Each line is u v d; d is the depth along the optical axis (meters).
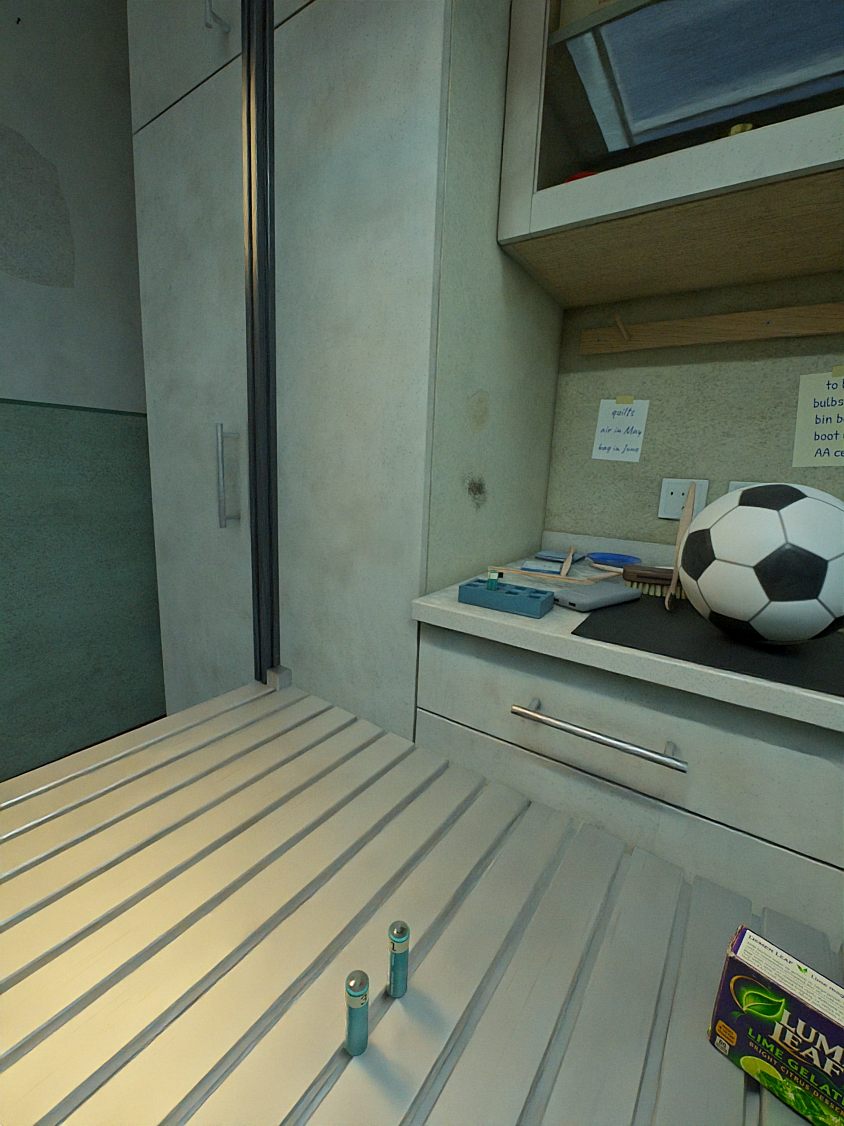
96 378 1.424
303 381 0.787
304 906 0.366
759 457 0.883
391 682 0.763
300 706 0.666
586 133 0.878
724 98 0.776
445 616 0.655
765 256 0.748
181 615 1.121
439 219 0.619
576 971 0.325
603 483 1.050
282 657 0.918
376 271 0.674
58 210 1.285
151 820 0.445
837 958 0.349
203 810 0.468
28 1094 0.247
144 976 0.310
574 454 1.078
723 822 0.510
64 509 1.402
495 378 0.816
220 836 0.431
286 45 0.714
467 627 0.637
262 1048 0.274
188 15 0.834
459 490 0.764
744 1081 0.265
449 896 0.380
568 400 1.070
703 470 0.938
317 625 0.847
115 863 0.403
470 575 0.841
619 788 0.571
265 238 0.622
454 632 0.680
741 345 0.875
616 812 0.577
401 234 0.643
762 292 0.847
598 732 0.541
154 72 0.912
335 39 0.662
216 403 0.932
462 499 0.776
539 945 0.342
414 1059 0.272
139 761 0.531
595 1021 0.294
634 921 0.363
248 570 0.944
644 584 0.771
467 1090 0.259
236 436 0.903
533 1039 0.284
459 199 0.649
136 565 1.601
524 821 0.465
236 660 1.012
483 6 0.632
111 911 0.355
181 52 0.858
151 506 1.616
